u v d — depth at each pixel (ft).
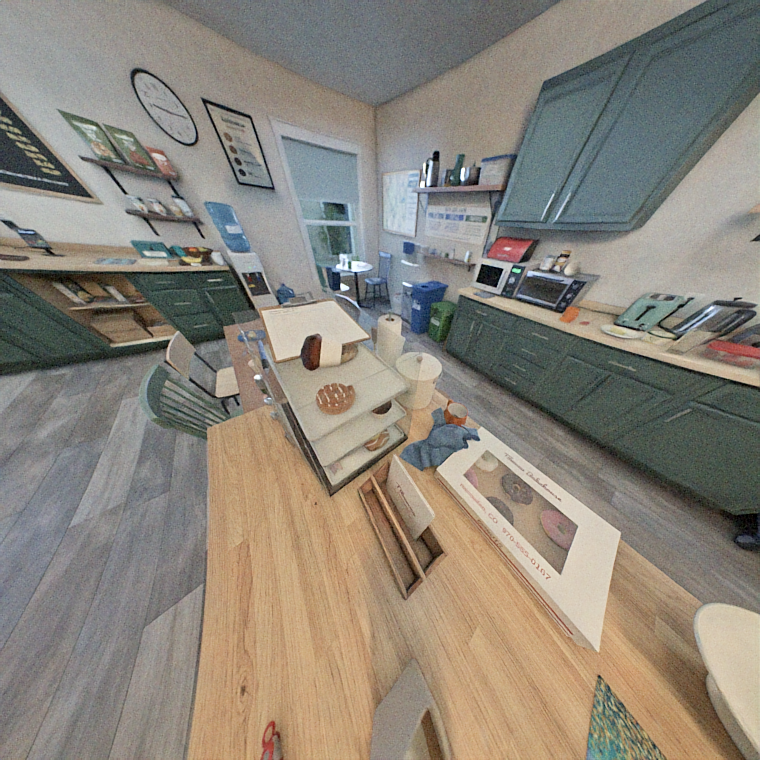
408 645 1.346
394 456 1.573
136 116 6.841
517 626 1.432
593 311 5.904
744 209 4.335
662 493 5.119
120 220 7.473
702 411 4.233
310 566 1.574
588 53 5.030
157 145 7.169
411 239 10.536
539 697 1.280
